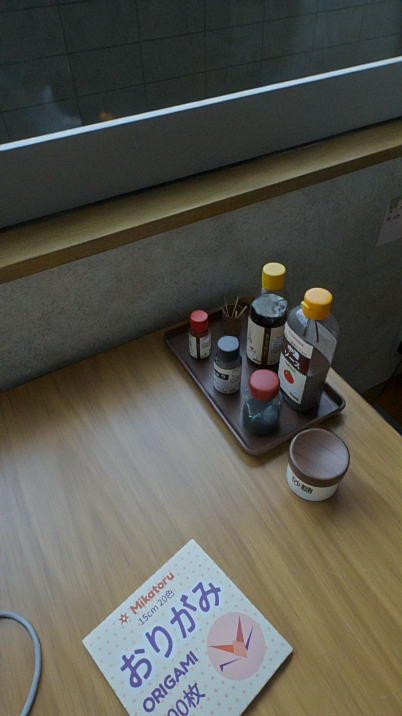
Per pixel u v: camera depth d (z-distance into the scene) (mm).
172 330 758
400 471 599
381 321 1239
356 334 1214
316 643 469
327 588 505
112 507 573
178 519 561
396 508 565
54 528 556
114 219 658
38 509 573
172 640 466
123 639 468
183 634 470
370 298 1130
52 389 703
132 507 572
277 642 464
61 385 709
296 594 501
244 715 431
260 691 443
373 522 554
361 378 1417
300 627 479
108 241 639
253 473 601
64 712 435
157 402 683
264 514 563
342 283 1024
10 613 487
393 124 874
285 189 742
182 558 521
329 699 438
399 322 1299
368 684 445
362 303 1126
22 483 597
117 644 465
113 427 654
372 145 811
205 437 640
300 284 948
